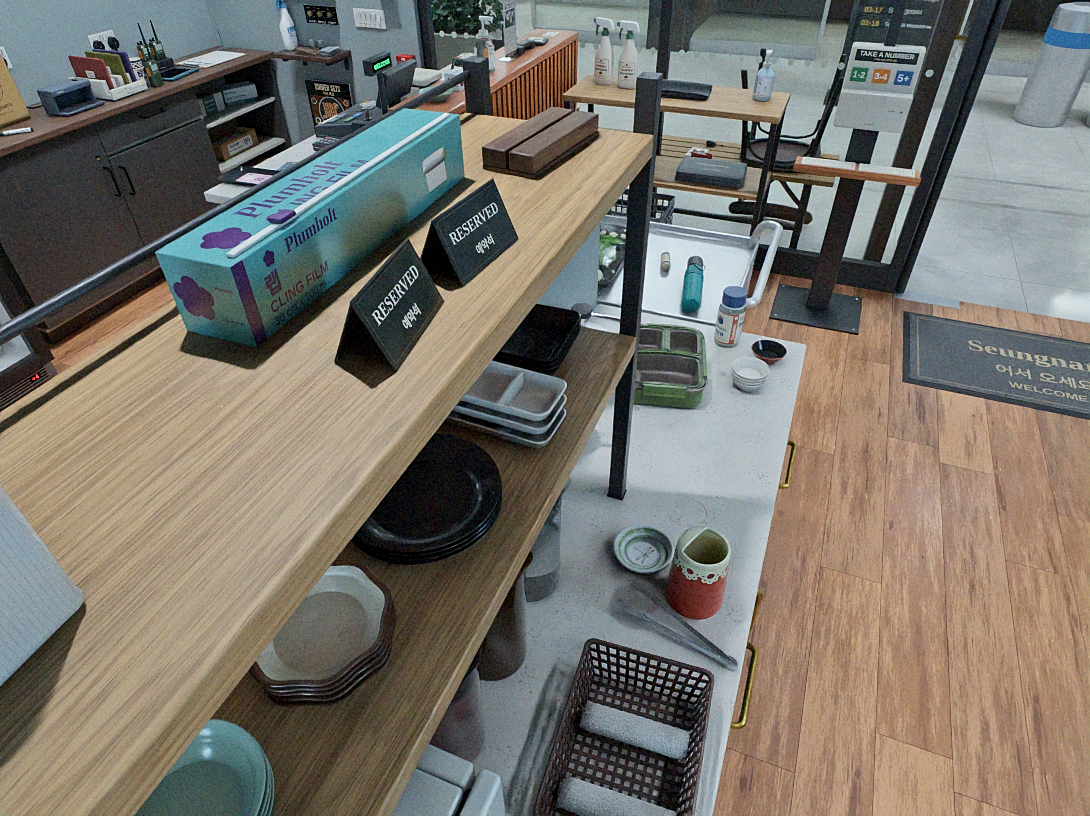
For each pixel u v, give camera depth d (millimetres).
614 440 1119
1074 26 4892
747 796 1668
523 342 923
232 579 328
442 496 713
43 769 262
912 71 2625
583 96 3025
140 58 3340
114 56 3172
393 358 452
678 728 862
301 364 461
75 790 256
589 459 1278
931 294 3443
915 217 3203
